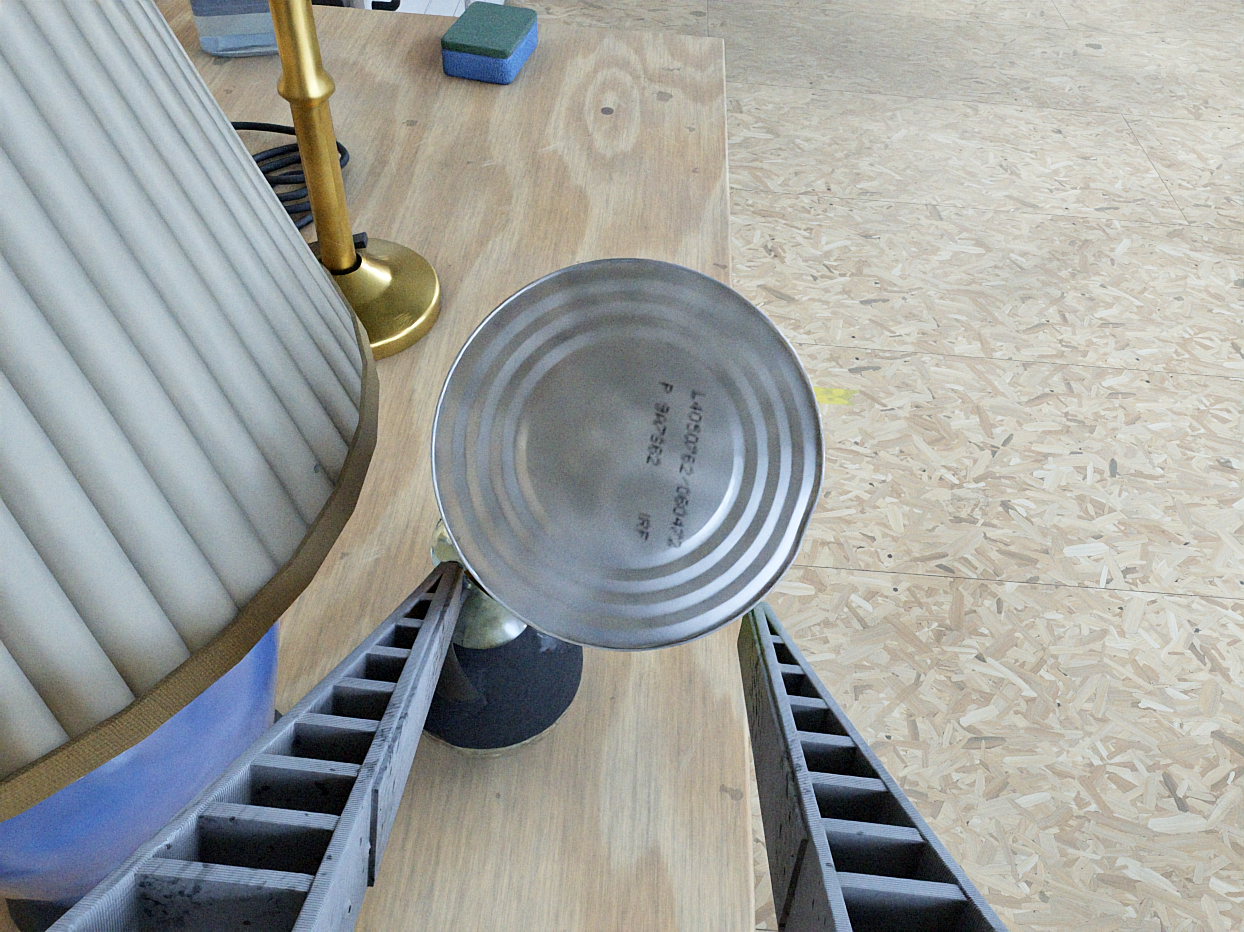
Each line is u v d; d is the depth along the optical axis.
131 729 0.180
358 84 0.860
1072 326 2.140
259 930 0.121
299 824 0.129
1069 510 1.763
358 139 0.796
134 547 0.173
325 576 0.499
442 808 0.420
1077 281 2.259
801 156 2.576
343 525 0.220
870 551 1.669
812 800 0.149
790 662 0.192
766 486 0.189
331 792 0.141
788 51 3.012
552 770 0.435
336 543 0.514
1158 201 2.529
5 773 0.169
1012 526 1.728
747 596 0.187
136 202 0.166
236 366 0.189
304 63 0.520
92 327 0.160
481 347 0.186
